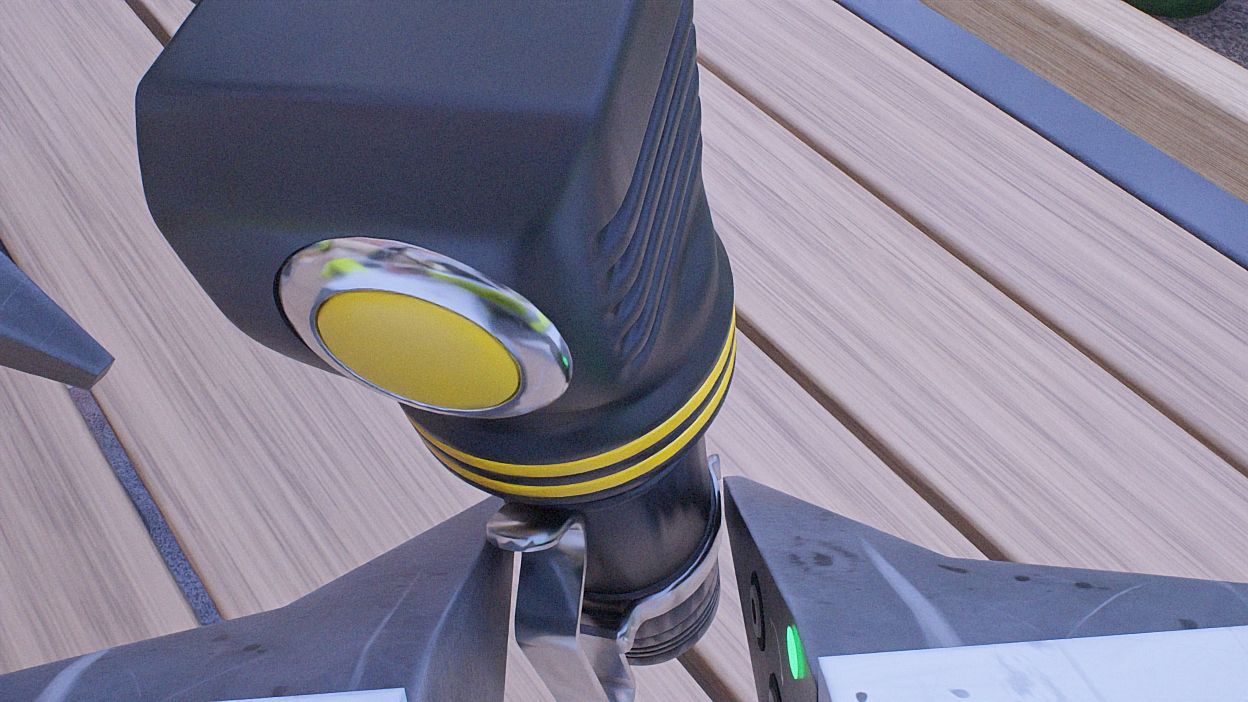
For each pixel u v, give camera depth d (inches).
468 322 2.26
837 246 13.36
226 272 2.41
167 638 3.22
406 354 2.39
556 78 2.00
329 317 2.37
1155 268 13.71
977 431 11.53
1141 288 13.42
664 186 2.73
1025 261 13.55
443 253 2.13
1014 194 14.47
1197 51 42.87
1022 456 11.35
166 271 11.93
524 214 2.02
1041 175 14.83
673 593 4.84
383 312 2.27
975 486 11.02
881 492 10.86
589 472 3.26
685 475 4.14
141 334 11.28
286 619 3.32
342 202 2.13
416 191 2.07
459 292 2.18
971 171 14.73
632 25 2.10
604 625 5.25
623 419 3.12
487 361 2.36
